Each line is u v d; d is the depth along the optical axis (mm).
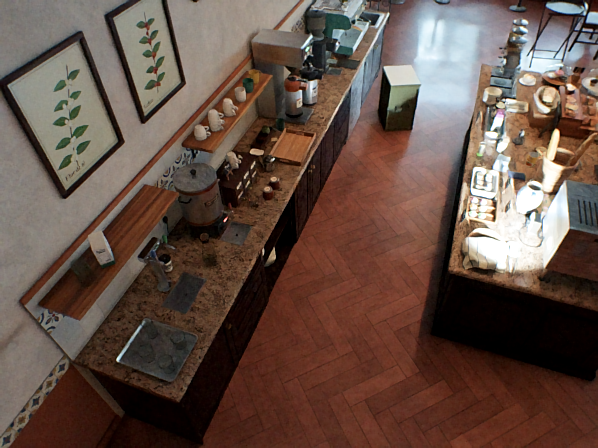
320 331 3628
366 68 5177
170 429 3038
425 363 3424
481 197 3373
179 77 2853
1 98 1748
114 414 3067
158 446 3039
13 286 2014
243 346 3347
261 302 3507
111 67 2270
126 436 3086
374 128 5588
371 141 5401
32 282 2112
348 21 4633
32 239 2053
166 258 2862
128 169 2590
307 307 3788
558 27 7551
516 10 8017
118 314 2707
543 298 2859
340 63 4860
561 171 3242
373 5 8075
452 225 4280
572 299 2736
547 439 3034
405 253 4182
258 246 3067
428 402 3218
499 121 3786
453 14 7990
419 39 7310
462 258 2969
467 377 3343
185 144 3031
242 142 3899
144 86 2546
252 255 3013
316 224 4457
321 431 3091
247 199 3395
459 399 3230
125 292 2818
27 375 2221
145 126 2645
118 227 2501
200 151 3315
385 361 3440
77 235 2322
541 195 3099
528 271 2886
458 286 3097
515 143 3816
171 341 2574
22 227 1985
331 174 4986
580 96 3965
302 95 4239
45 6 1835
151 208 2603
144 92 2559
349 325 3662
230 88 3534
